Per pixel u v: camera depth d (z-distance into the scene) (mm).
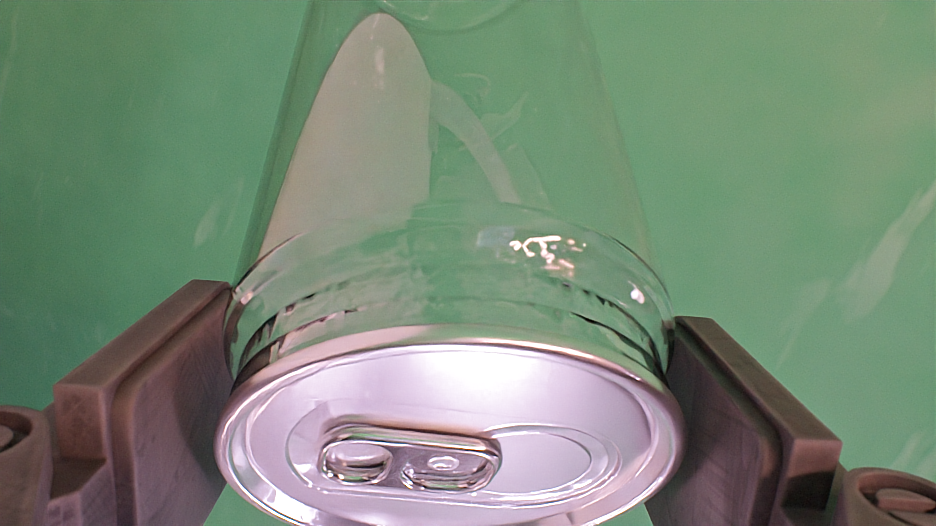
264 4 319
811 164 266
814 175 266
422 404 79
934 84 253
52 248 379
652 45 276
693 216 281
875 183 261
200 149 344
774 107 267
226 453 83
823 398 280
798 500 70
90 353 383
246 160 337
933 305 261
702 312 288
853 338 272
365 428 83
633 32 278
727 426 79
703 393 87
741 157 272
